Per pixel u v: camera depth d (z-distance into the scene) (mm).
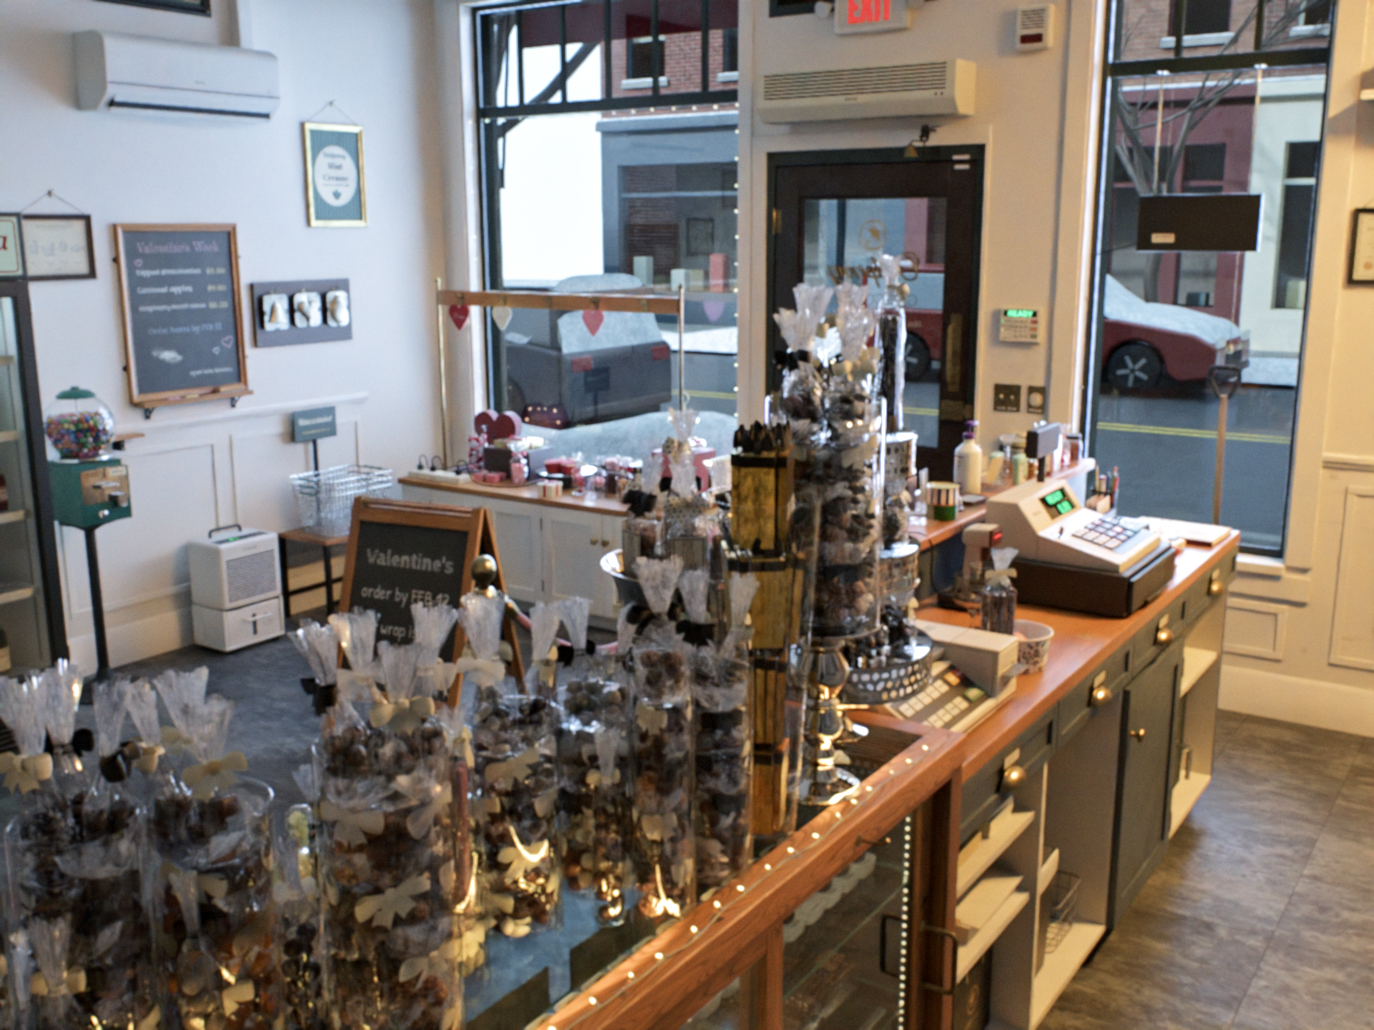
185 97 5441
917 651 2151
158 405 5641
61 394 5090
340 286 6456
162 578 5842
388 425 6847
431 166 6884
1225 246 4881
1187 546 3870
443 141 6895
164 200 5634
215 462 5993
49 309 5271
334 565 6656
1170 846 4005
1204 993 3239
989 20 5186
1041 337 5295
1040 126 5148
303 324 6270
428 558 4765
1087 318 5234
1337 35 4513
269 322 6098
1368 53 4485
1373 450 4693
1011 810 2789
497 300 6424
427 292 6966
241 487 6134
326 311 6402
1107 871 3299
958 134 5320
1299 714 4982
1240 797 4345
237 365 6029
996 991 2922
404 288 6828
